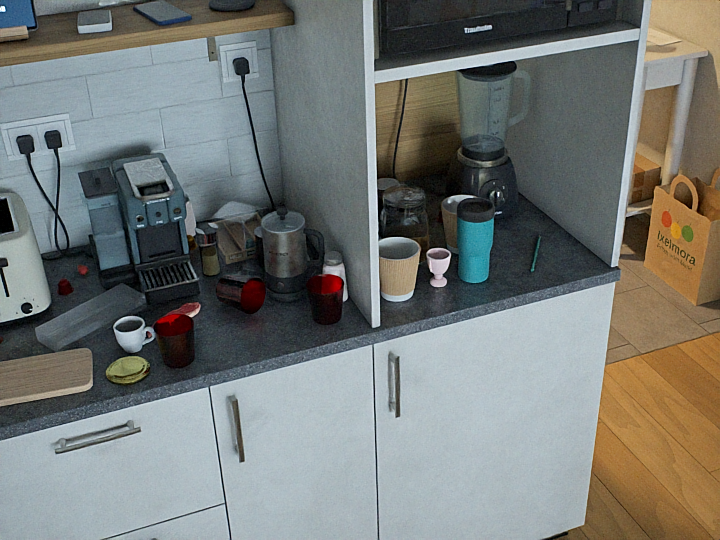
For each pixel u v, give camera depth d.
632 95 1.910
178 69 2.158
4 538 1.843
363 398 2.024
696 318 3.542
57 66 2.054
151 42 1.892
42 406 1.754
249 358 1.864
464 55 1.730
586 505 2.505
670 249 3.690
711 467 2.864
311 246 2.239
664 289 3.719
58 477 1.823
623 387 3.204
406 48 1.700
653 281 3.771
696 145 3.758
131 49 2.097
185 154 2.263
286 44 2.087
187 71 2.168
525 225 2.298
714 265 3.553
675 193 3.740
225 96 2.232
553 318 2.125
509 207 2.308
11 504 1.811
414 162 2.512
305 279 2.031
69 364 1.840
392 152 2.472
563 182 2.233
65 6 2.009
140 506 1.934
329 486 2.111
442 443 2.183
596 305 2.158
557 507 2.461
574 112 2.123
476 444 2.228
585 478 2.448
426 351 2.028
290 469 2.042
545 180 2.310
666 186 3.703
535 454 2.326
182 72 2.165
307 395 1.961
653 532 2.650
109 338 1.937
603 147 2.046
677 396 3.155
